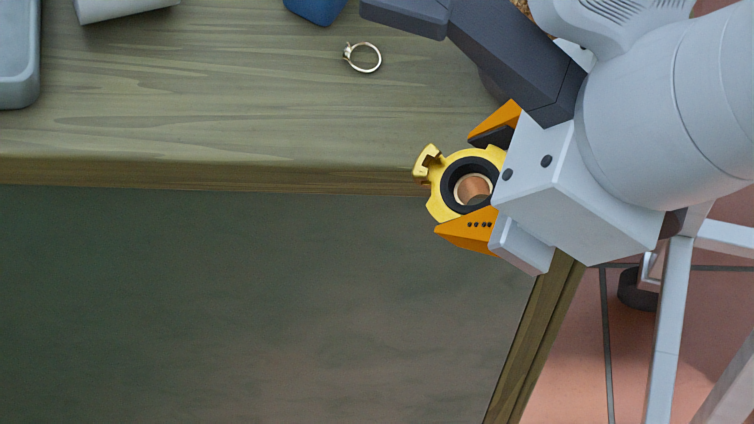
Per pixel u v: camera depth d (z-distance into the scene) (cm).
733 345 197.9
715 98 67.5
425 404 140.8
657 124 70.1
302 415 142.9
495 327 126.6
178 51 102.7
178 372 134.3
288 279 119.0
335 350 130.4
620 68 72.2
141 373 134.5
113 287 120.1
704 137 68.7
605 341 196.9
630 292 195.2
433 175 86.5
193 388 137.4
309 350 130.4
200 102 101.3
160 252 115.1
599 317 198.1
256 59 102.9
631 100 71.0
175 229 112.1
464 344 129.5
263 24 104.0
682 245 180.3
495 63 72.5
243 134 100.6
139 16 103.6
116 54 102.3
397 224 111.5
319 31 104.1
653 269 188.9
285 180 101.7
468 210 85.3
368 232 112.5
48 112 100.2
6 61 101.0
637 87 70.8
